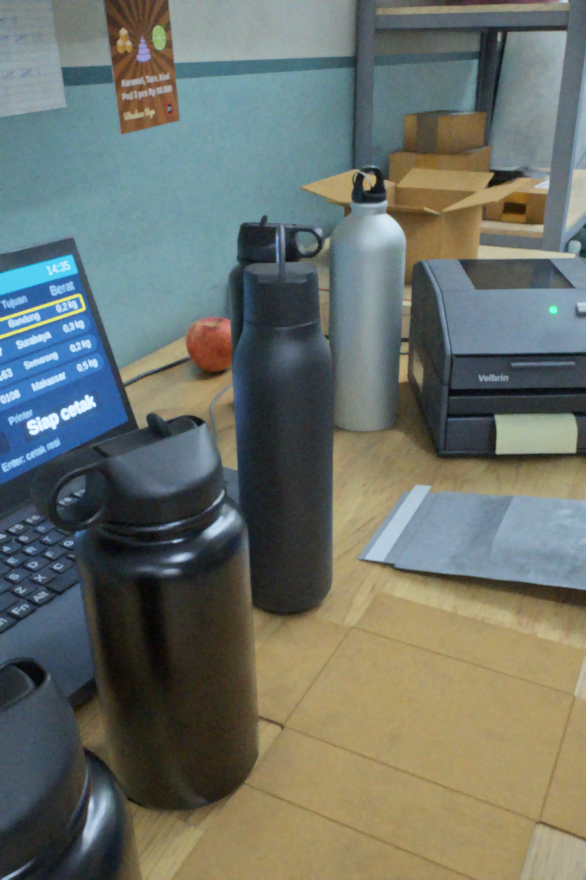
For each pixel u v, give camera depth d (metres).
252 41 1.249
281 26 1.315
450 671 0.566
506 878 0.425
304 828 0.454
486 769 0.489
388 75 1.736
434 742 0.509
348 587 0.658
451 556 0.675
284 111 1.375
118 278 1.074
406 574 0.673
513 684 0.554
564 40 2.331
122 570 0.396
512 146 2.460
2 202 0.878
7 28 0.839
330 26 1.463
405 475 0.827
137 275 1.108
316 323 0.550
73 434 0.790
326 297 1.246
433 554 0.682
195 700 0.430
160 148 1.100
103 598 0.407
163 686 0.422
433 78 1.982
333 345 0.898
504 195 1.219
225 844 0.445
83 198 0.987
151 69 1.051
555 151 1.479
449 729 0.518
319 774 0.487
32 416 0.755
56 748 0.240
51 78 0.904
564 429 0.825
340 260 0.849
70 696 0.527
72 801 0.243
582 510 0.685
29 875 0.231
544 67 2.354
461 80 2.174
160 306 1.168
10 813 0.224
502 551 0.650
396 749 0.504
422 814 0.461
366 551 0.702
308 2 1.377
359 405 0.906
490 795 0.472
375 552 0.697
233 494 0.760
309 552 0.599
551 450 0.830
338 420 0.927
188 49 1.113
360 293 0.852
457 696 0.544
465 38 2.138
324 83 1.484
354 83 1.596
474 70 2.258
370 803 0.468
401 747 0.505
